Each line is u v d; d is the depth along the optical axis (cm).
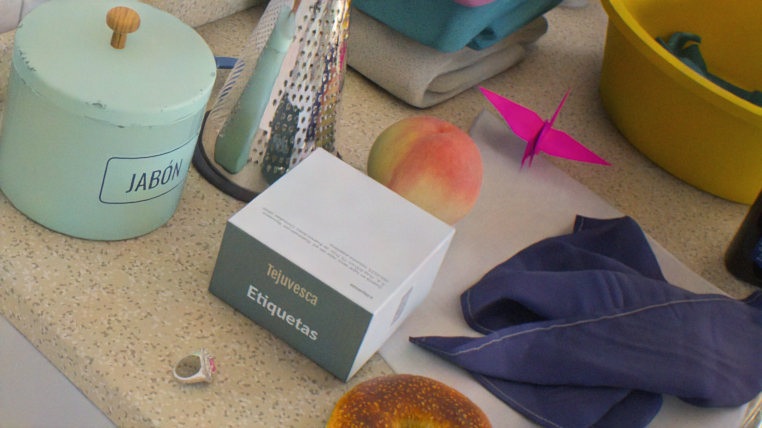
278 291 76.2
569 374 77.2
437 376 77.5
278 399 74.0
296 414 73.3
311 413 73.5
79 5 84.1
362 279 74.0
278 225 76.8
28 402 80.7
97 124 76.7
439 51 100.6
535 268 86.2
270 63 85.0
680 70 93.1
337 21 83.0
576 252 86.3
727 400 77.1
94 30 81.8
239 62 88.4
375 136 97.5
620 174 99.5
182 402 72.6
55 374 77.3
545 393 77.3
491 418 75.2
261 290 77.2
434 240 77.6
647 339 80.2
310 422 72.9
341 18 83.1
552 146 96.0
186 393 73.2
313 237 76.4
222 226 85.8
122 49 80.5
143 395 72.6
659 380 76.5
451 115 101.9
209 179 89.2
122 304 78.2
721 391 76.8
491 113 103.1
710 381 77.0
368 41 102.3
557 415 75.4
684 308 83.2
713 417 77.7
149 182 80.3
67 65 78.2
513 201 93.7
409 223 78.6
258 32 86.2
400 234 77.7
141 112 76.2
